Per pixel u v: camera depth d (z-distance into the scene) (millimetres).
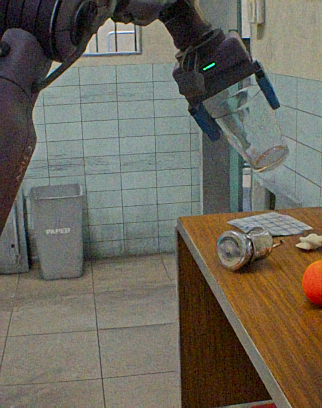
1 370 2197
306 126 1688
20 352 2334
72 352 2334
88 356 2302
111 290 2927
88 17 422
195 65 670
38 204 2929
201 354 1671
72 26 413
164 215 3368
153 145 3241
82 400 2002
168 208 3359
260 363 836
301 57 1672
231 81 718
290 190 1870
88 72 3072
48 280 3069
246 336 907
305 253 1235
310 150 1673
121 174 3260
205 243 1318
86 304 2775
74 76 3067
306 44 1623
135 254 3409
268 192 2028
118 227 3346
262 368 826
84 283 3021
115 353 2322
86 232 3325
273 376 784
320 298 960
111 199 3293
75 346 2382
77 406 1967
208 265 1190
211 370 1693
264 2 1940
